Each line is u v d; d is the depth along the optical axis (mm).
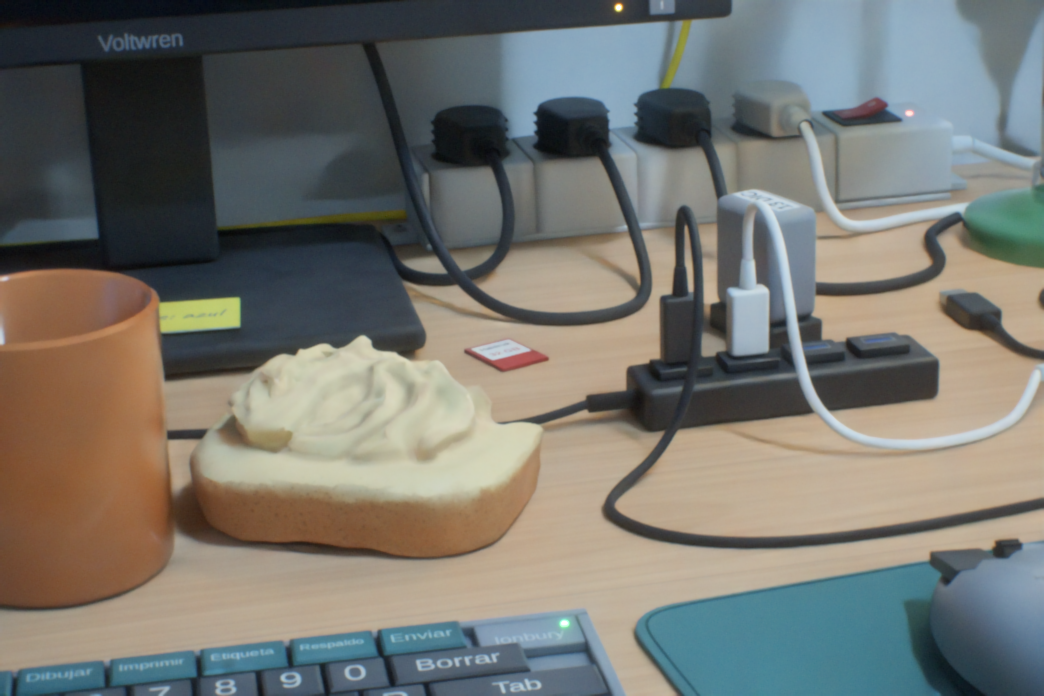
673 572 730
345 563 745
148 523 727
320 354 787
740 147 1109
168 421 878
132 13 936
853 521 764
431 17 963
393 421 752
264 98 1127
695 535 748
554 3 972
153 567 734
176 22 942
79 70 1100
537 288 1026
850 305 988
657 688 654
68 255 1050
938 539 748
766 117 1105
